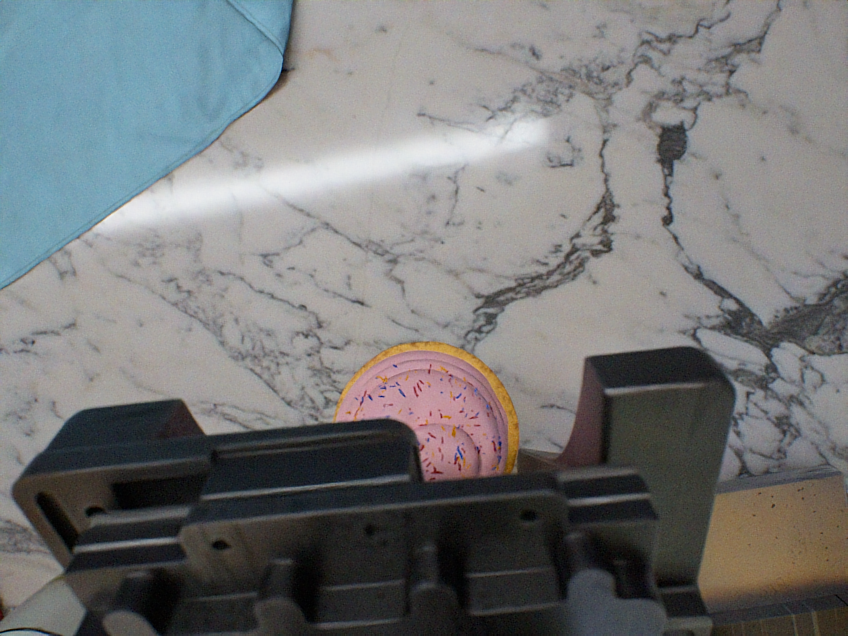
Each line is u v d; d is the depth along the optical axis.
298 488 0.077
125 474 0.084
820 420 0.282
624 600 0.074
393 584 0.079
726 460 0.286
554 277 0.284
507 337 0.287
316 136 0.285
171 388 0.296
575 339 0.285
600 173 0.280
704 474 0.096
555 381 0.287
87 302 0.295
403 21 0.279
